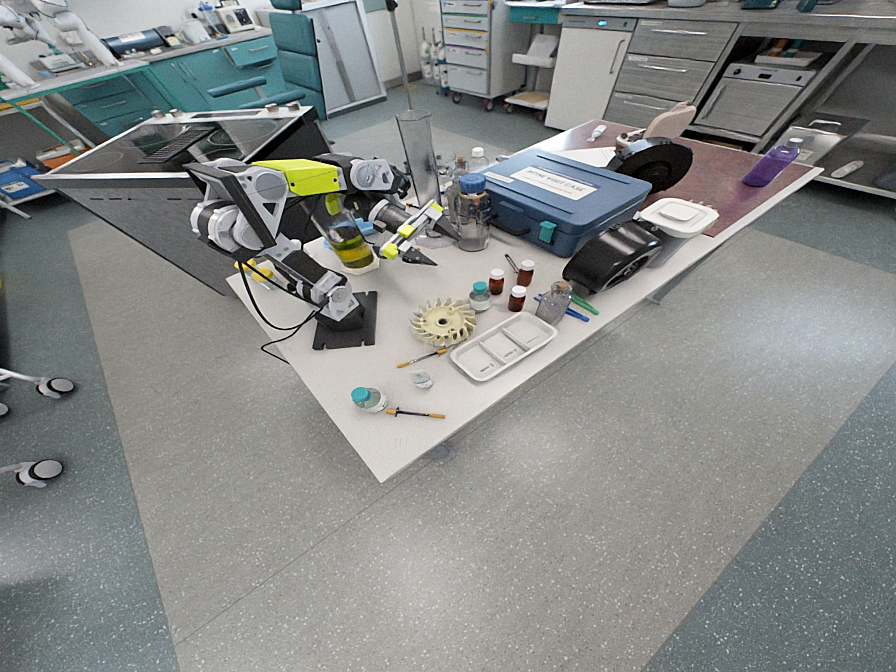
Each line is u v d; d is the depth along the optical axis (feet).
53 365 5.394
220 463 4.082
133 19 8.257
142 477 4.064
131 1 8.034
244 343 5.300
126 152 3.692
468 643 2.856
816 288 4.907
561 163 2.537
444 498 3.594
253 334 5.406
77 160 3.679
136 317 5.944
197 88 8.718
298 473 3.913
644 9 5.959
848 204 6.044
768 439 3.658
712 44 5.689
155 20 8.470
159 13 8.421
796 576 2.927
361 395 1.524
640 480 3.523
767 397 3.953
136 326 5.794
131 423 4.563
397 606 3.057
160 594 3.290
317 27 9.540
